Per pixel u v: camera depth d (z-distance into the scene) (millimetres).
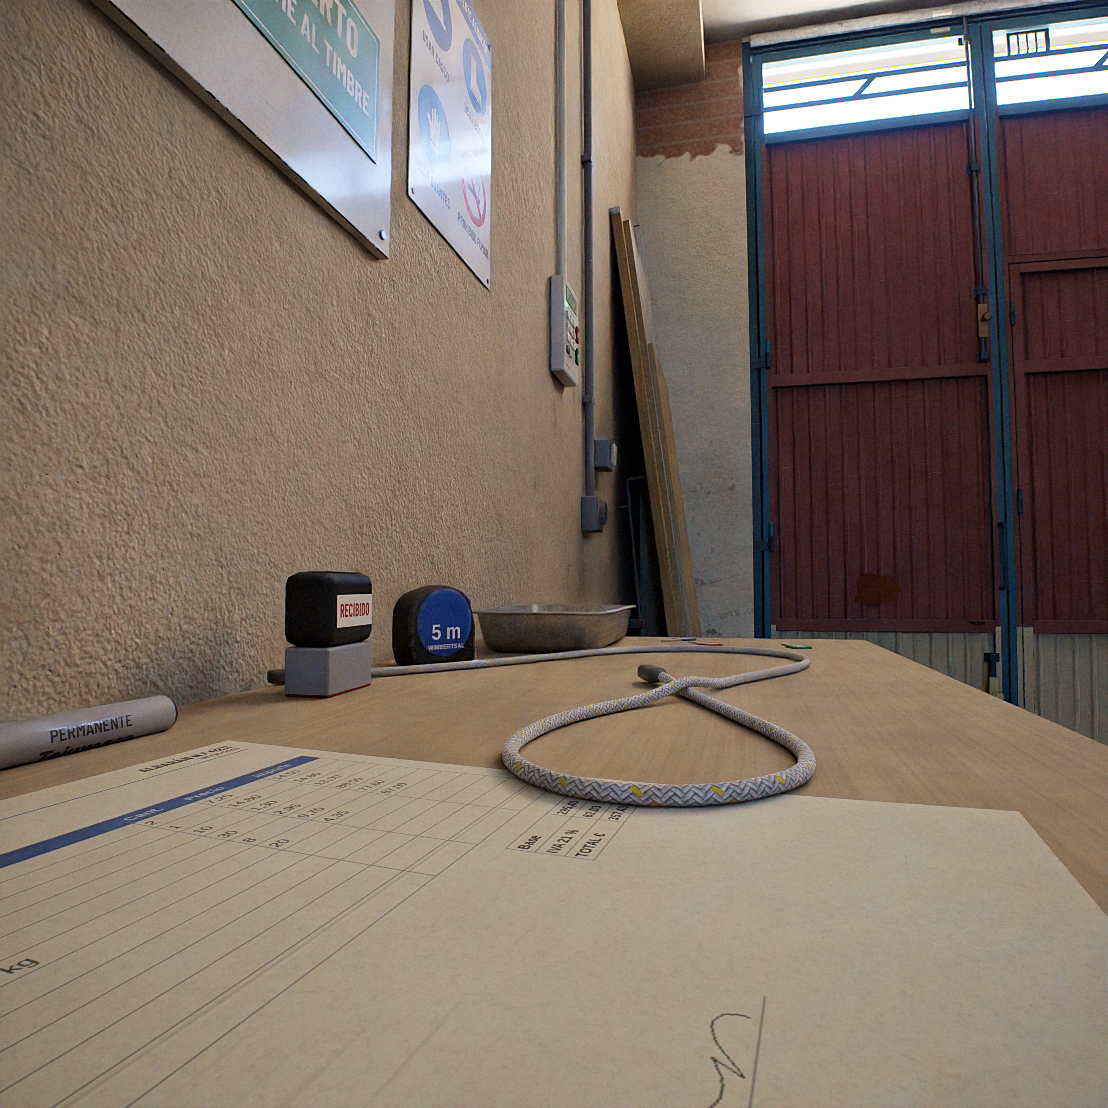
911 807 213
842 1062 100
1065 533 2196
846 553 2347
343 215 584
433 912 148
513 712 384
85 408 358
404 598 606
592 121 1733
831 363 2390
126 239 383
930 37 2331
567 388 1427
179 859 175
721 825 201
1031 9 2254
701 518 2451
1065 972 121
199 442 437
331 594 432
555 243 1344
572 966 127
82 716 287
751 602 2398
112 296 374
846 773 257
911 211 2347
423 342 761
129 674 383
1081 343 2199
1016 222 2266
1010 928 138
